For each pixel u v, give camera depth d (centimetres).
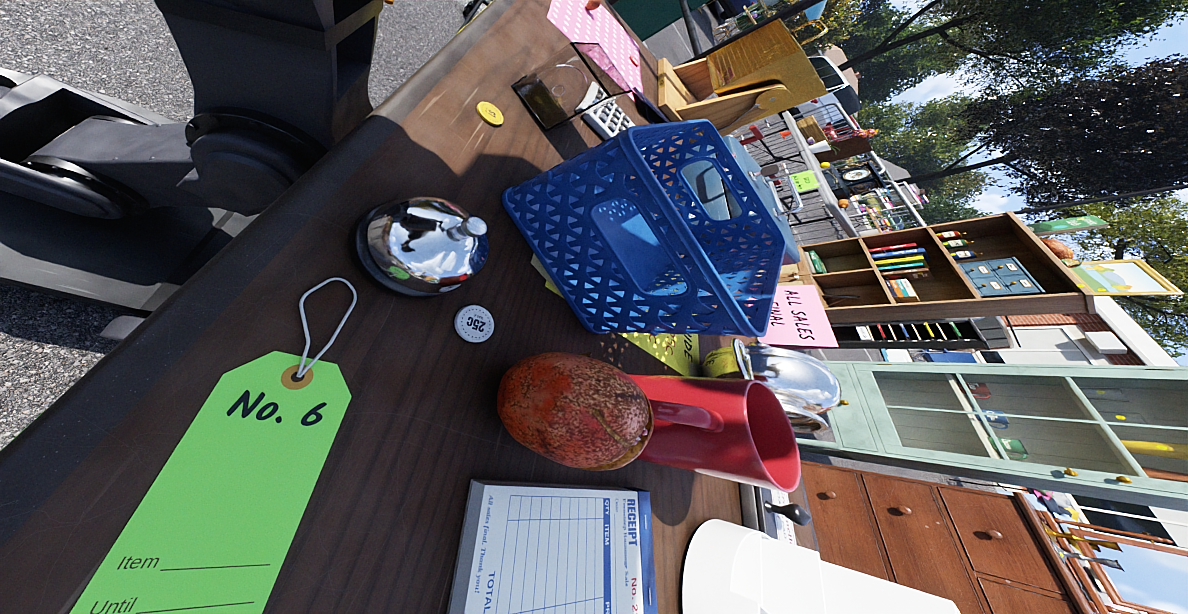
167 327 14.9
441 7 183.7
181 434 14.0
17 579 10.7
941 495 165.6
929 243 262.0
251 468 14.8
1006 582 142.6
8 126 45.9
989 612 140.8
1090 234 1890.9
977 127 2146.5
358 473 17.1
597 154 24.0
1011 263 212.7
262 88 28.0
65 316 65.3
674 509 29.7
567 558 20.8
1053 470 155.9
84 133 48.5
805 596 26.8
